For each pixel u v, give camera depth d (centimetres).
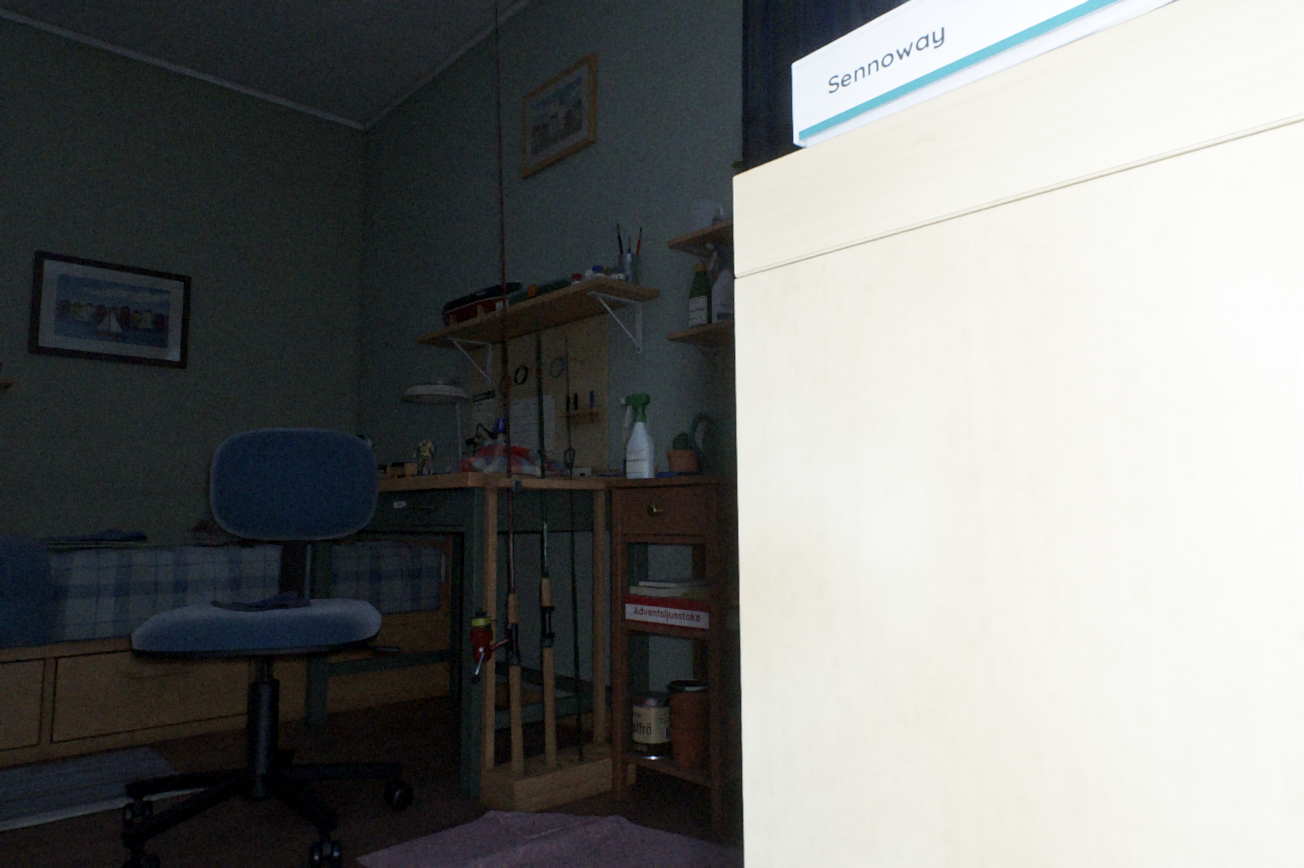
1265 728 18.2
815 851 26.3
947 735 23.4
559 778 188.2
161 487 334.0
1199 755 19.1
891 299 25.7
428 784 203.2
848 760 25.7
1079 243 21.7
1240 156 19.3
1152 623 19.9
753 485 29.2
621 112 262.1
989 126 23.7
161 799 193.6
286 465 200.9
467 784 193.0
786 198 28.9
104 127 330.9
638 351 247.7
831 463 26.9
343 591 280.8
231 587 255.9
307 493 201.8
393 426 362.4
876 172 26.3
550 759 191.5
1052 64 22.5
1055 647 21.5
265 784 169.5
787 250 28.7
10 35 312.7
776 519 28.4
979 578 23.1
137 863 146.5
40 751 225.5
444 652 291.7
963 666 23.2
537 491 212.9
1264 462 18.5
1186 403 19.7
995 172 23.5
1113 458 20.8
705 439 185.2
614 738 192.8
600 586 215.1
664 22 250.0
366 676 286.5
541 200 291.2
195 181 351.7
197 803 158.5
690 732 178.2
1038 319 22.4
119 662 238.6
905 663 24.5
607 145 266.2
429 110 357.6
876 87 27.6
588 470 253.6
